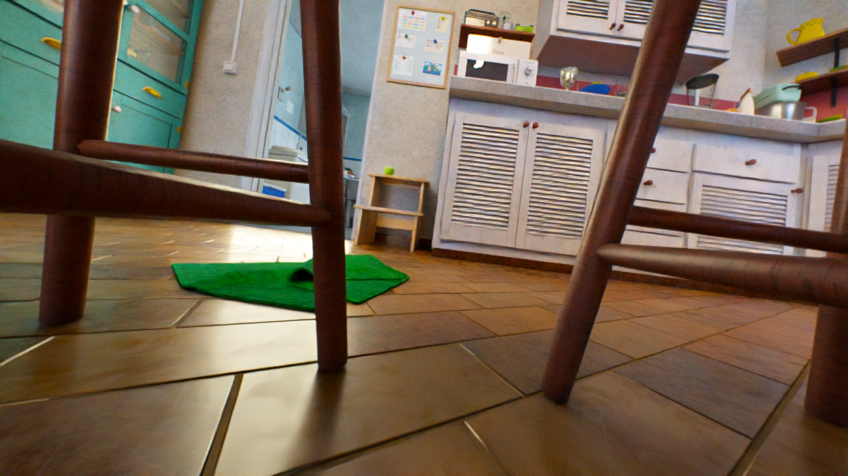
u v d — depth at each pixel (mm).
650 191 1324
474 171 1329
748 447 194
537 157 1330
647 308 678
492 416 190
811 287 93
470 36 1523
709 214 1335
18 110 1097
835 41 1575
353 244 1445
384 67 1881
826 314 239
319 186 205
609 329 447
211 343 241
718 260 123
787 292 100
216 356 221
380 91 1874
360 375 220
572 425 192
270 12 1893
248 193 129
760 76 1910
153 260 521
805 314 946
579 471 153
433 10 1886
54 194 65
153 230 969
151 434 141
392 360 252
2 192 58
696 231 217
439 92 1879
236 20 1881
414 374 232
